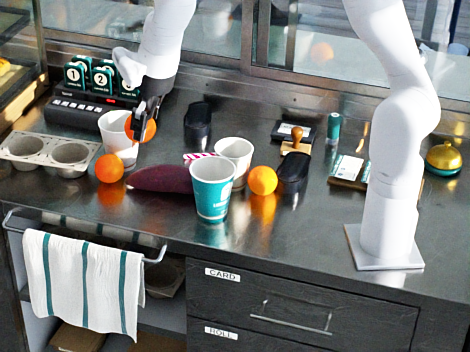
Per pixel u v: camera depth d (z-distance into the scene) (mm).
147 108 1442
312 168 1714
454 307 1399
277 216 1572
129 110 1824
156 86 1403
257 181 1588
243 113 1886
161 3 1256
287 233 1529
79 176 1658
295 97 1829
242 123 1857
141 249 1928
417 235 1537
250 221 1556
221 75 1857
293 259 1468
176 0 1250
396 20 1258
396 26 1262
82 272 1575
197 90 1902
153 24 1303
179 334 1706
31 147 1712
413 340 1503
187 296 1584
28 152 1717
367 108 1790
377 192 1389
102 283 1562
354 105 1796
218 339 1630
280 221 1559
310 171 1704
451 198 1640
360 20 1261
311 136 1790
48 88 1965
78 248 1531
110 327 1644
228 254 1486
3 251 1688
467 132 1751
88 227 1555
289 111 1846
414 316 1439
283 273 1473
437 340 1485
